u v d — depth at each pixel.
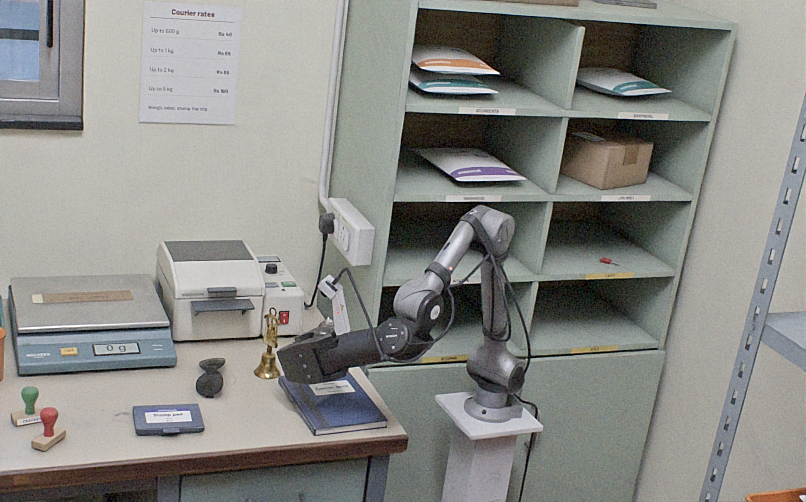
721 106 2.527
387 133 2.236
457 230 1.994
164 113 2.387
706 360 2.599
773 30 2.362
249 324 2.337
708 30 2.476
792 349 1.688
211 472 1.981
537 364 2.540
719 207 2.542
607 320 2.763
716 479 1.858
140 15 2.294
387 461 2.105
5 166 2.311
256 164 2.514
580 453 2.698
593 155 2.477
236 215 2.544
